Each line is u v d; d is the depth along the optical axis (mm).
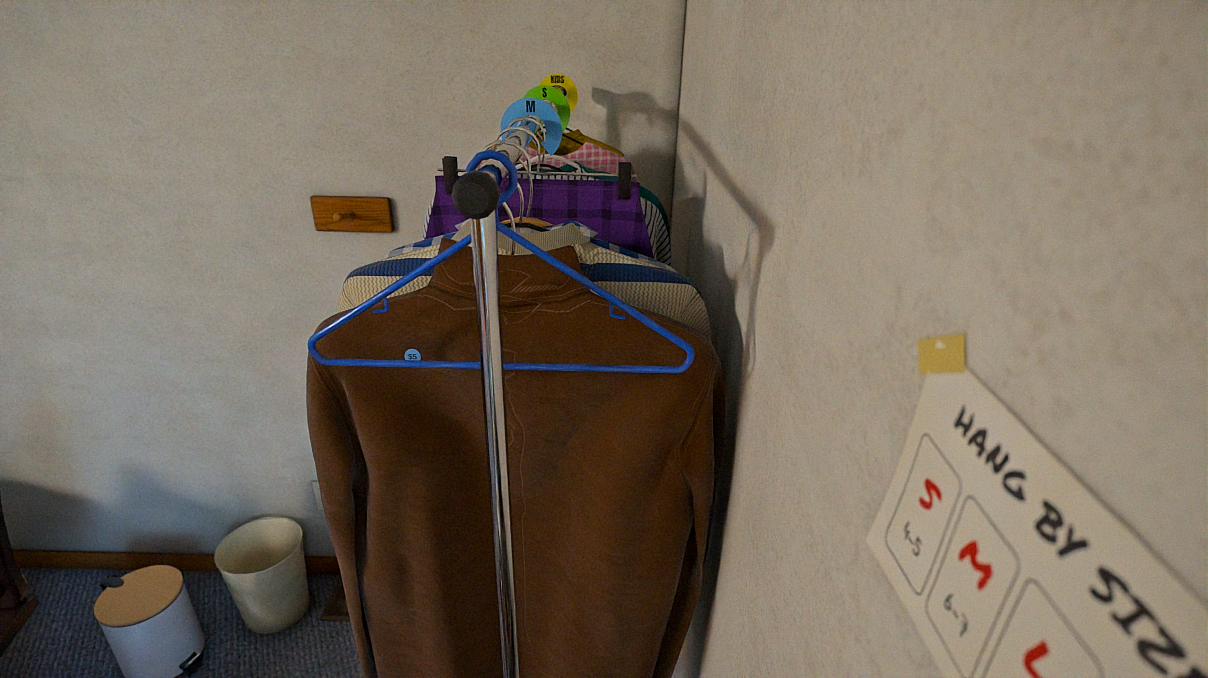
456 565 909
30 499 2066
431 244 894
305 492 2044
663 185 1599
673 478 815
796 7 589
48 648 1910
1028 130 262
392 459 793
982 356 290
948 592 309
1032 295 257
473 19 1437
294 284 1726
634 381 771
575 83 1495
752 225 743
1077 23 236
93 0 1426
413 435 798
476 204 513
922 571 334
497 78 1491
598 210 1027
